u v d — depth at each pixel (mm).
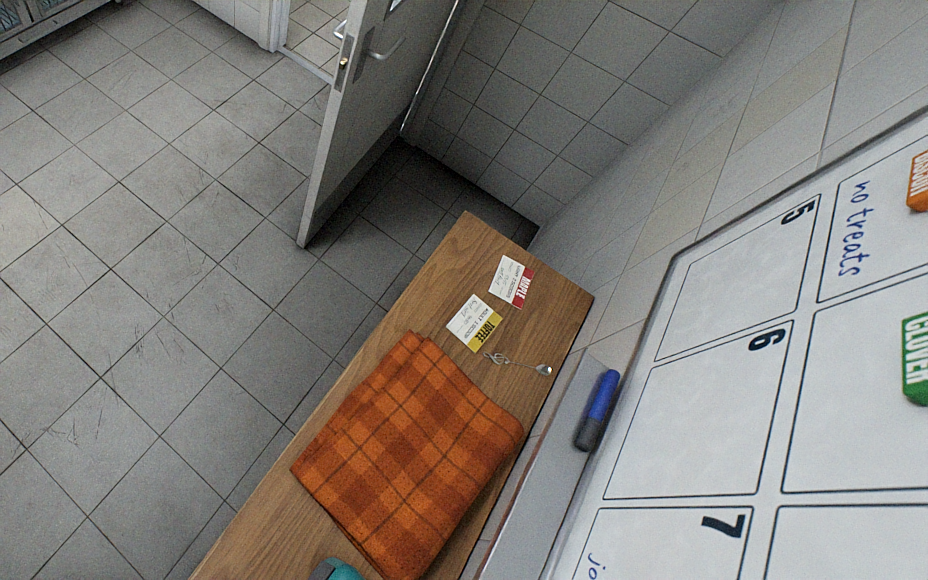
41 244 1979
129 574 1465
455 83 2076
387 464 811
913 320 359
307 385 1805
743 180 806
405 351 916
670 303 721
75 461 1601
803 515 352
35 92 2383
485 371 932
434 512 764
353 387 890
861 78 695
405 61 1706
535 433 867
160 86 2491
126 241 2026
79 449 1620
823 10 986
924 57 600
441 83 2107
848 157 572
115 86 2458
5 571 1438
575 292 1042
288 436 1708
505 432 837
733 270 634
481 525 798
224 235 2089
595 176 1927
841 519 329
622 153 1768
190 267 1997
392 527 759
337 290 2014
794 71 914
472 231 1094
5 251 1947
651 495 498
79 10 2528
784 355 466
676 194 1030
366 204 2251
